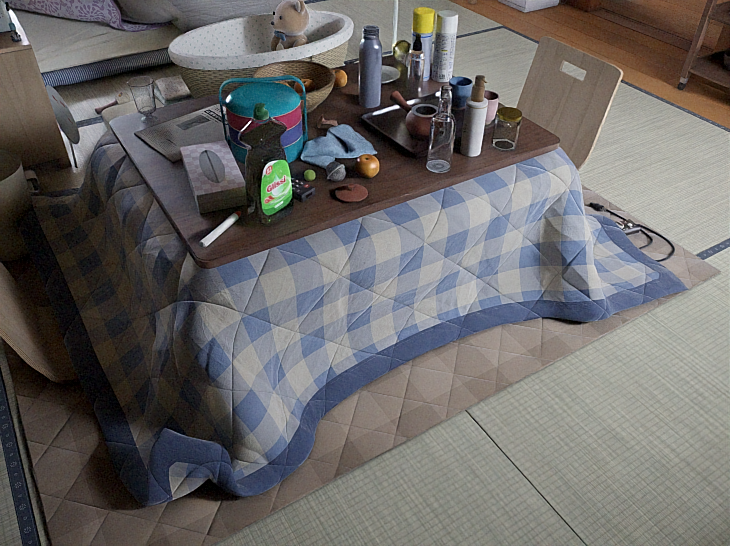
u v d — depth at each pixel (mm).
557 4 3913
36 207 1918
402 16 3725
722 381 1624
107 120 2526
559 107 2226
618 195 2285
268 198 1354
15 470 1400
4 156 1911
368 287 1513
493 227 1645
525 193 1638
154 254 1435
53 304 1709
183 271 1355
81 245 1842
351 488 1378
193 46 2670
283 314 1403
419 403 1547
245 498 1348
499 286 1788
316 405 1511
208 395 1335
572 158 2216
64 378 1561
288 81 1911
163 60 3084
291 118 1540
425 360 1654
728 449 1468
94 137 2559
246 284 1318
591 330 1747
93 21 3341
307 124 1771
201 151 1549
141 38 3163
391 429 1487
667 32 3570
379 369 1606
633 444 1475
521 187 1629
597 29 3600
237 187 1473
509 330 1742
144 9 3092
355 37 3453
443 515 1333
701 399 1579
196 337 1298
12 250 1916
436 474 1407
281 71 1901
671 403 1568
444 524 1318
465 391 1577
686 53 3340
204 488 1364
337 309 1506
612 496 1372
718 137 2633
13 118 2179
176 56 2470
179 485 1303
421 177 1565
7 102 2140
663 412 1546
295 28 2644
